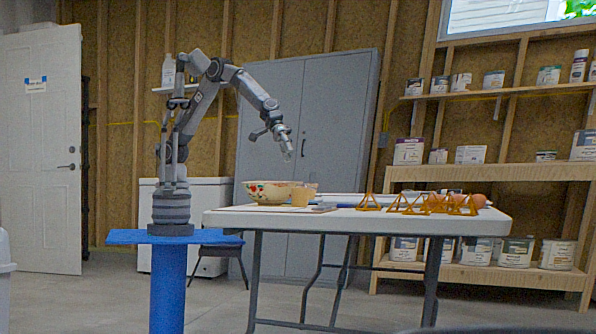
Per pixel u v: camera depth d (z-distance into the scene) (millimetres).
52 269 5046
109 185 5735
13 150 4943
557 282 3444
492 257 3914
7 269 1856
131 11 5210
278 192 1849
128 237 2318
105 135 5609
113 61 5414
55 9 5468
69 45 4481
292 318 3386
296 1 4470
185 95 4978
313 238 4242
